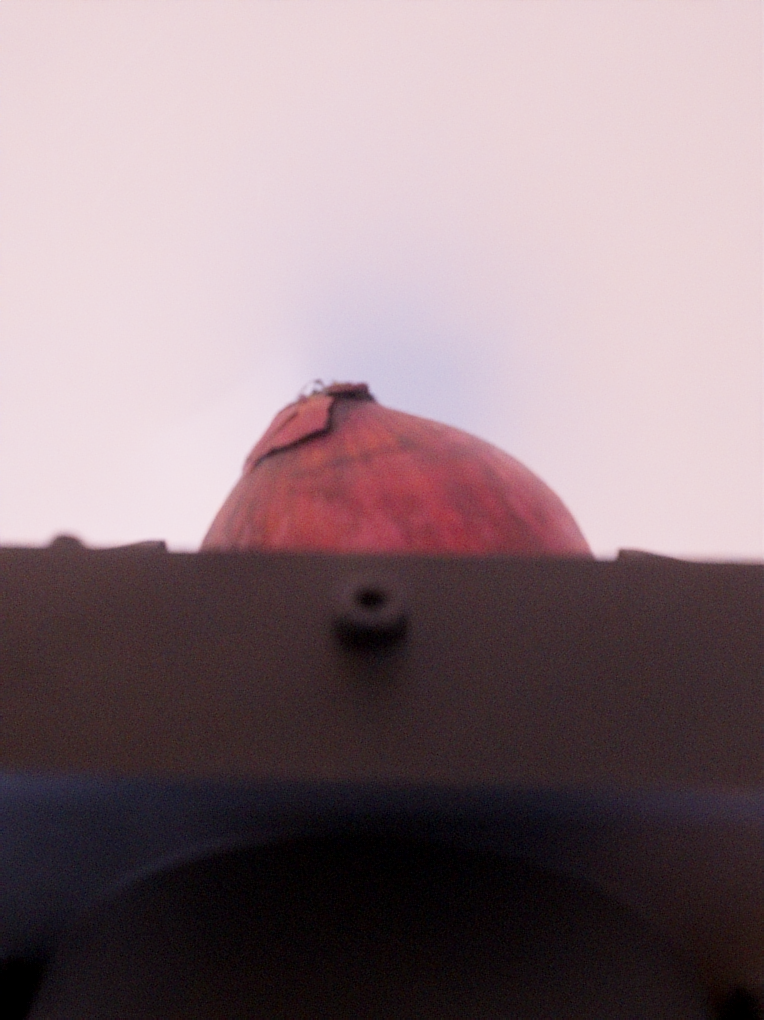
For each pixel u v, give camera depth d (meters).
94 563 0.056
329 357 0.453
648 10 0.430
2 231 0.444
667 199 0.442
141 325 0.450
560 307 0.450
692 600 0.052
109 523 0.465
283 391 0.455
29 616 0.051
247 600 0.053
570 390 0.456
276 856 0.055
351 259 0.446
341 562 0.056
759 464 0.461
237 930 0.051
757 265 0.447
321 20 0.430
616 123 0.437
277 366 0.453
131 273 0.447
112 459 0.460
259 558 0.057
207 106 0.435
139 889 0.058
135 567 0.056
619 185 0.441
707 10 0.430
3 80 0.433
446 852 0.055
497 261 0.446
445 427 0.128
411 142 0.438
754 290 0.449
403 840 0.055
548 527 0.116
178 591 0.053
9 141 0.437
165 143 0.438
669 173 0.440
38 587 0.054
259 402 0.456
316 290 0.448
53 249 0.445
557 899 0.054
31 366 0.453
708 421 0.458
